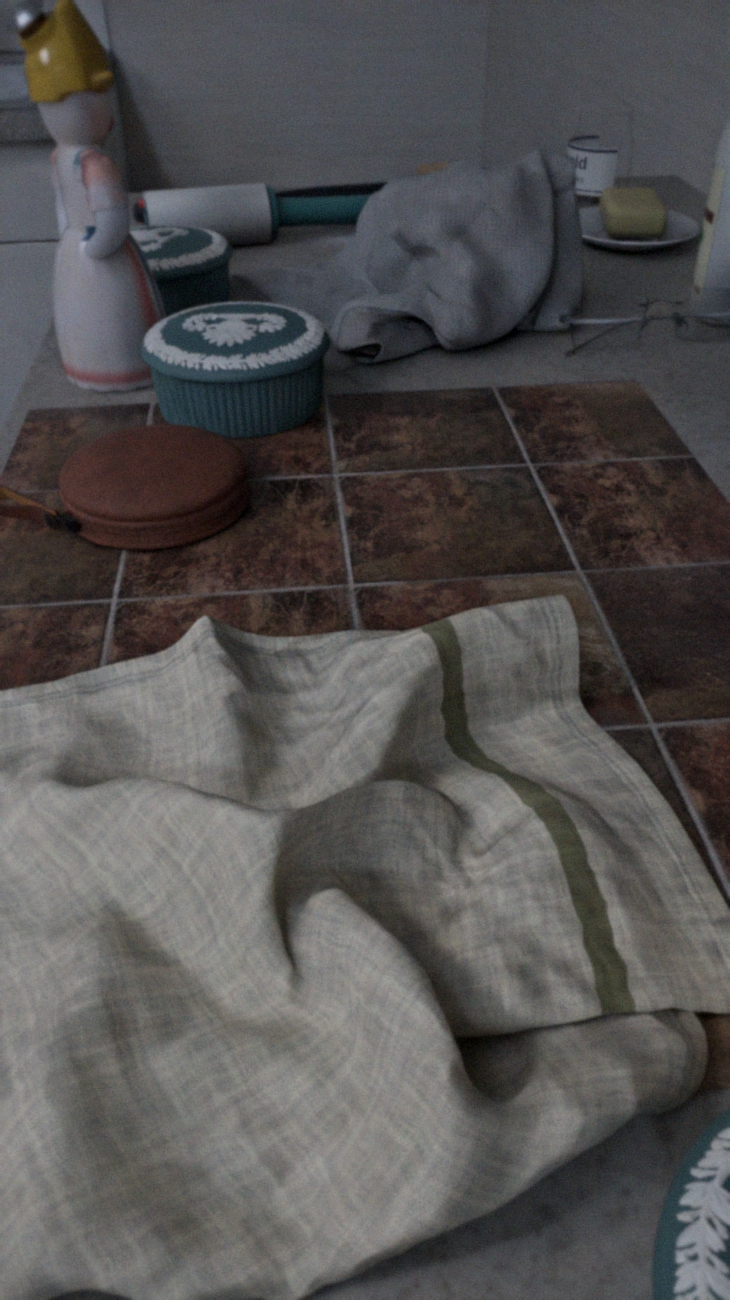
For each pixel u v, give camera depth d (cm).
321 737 36.2
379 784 31.1
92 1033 25.8
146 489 46.5
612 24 123.8
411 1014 23.9
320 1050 26.4
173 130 197.0
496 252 66.3
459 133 202.4
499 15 182.7
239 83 193.2
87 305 59.1
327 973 27.6
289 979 27.4
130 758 36.0
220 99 194.5
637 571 45.7
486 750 36.3
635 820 33.2
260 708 36.9
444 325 63.6
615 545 47.5
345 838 30.8
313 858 30.3
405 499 51.2
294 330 57.1
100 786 31.6
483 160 204.9
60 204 60.5
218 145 199.4
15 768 34.9
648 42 112.6
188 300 69.9
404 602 43.9
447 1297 22.6
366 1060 25.0
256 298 76.0
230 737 35.0
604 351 67.1
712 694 38.9
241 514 50.1
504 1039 26.7
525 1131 22.0
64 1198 22.4
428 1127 22.1
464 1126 21.7
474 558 46.7
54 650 41.4
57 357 67.0
